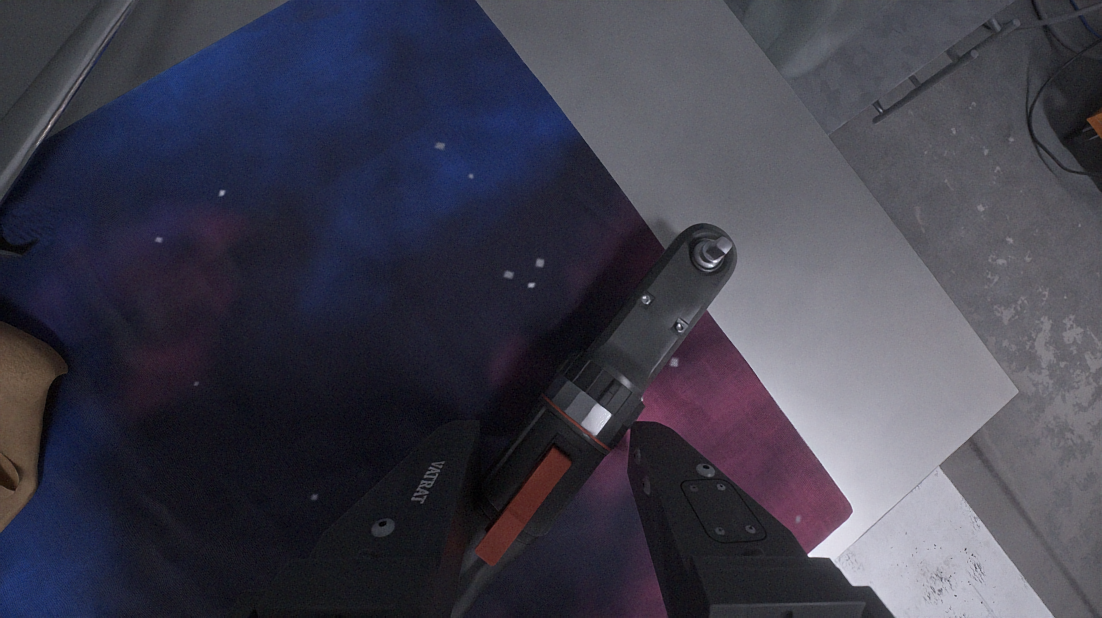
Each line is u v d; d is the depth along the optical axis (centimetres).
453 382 18.8
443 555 10.8
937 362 20.9
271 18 19.9
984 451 113.8
